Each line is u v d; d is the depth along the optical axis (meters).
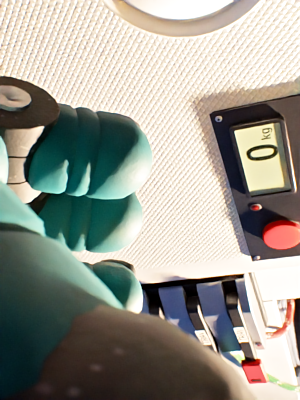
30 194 0.063
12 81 0.062
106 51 0.344
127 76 0.357
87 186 0.063
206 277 0.557
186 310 0.567
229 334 0.595
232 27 0.324
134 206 0.076
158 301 0.574
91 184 0.063
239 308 0.543
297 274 0.589
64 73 0.360
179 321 0.577
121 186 0.064
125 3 0.256
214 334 0.597
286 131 0.373
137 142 0.063
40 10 0.326
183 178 0.427
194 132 0.389
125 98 0.371
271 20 0.318
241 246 0.487
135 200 0.077
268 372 0.783
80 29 0.333
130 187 0.064
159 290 0.567
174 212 0.459
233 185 0.423
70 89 0.369
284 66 0.341
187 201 0.447
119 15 0.255
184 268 0.524
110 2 0.252
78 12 0.325
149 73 0.354
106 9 0.322
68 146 0.059
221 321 0.571
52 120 0.058
